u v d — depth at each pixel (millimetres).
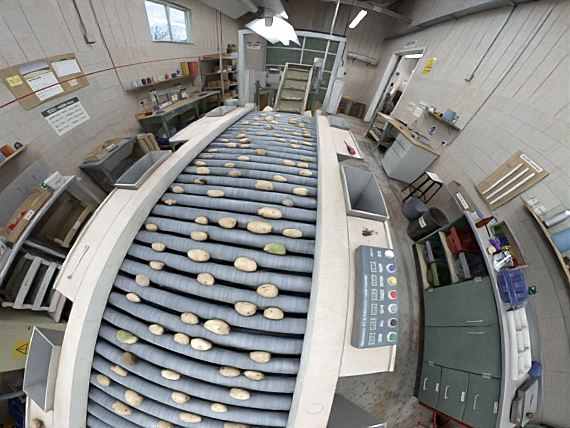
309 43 2840
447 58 844
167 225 560
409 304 1324
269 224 578
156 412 182
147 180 581
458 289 894
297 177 763
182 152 711
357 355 308
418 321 1212
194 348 345
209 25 1350
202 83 2532
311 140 1008
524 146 485
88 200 1324
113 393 176
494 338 420
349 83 4022
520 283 489
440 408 404
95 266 348
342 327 354
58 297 700
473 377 383
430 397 551
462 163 1325
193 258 484
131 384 219
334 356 308
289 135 1039
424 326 1125
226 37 2045
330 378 271
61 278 286
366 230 531
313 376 275
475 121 952
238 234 567
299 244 568
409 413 597
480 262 960
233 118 1082
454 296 910
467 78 740
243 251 535
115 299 369
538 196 455
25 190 487
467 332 627
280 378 332
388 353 307
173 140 796
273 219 619
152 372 269
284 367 341
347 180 753
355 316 358
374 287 375
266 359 341
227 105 1229
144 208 535
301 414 206
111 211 474
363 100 4566
